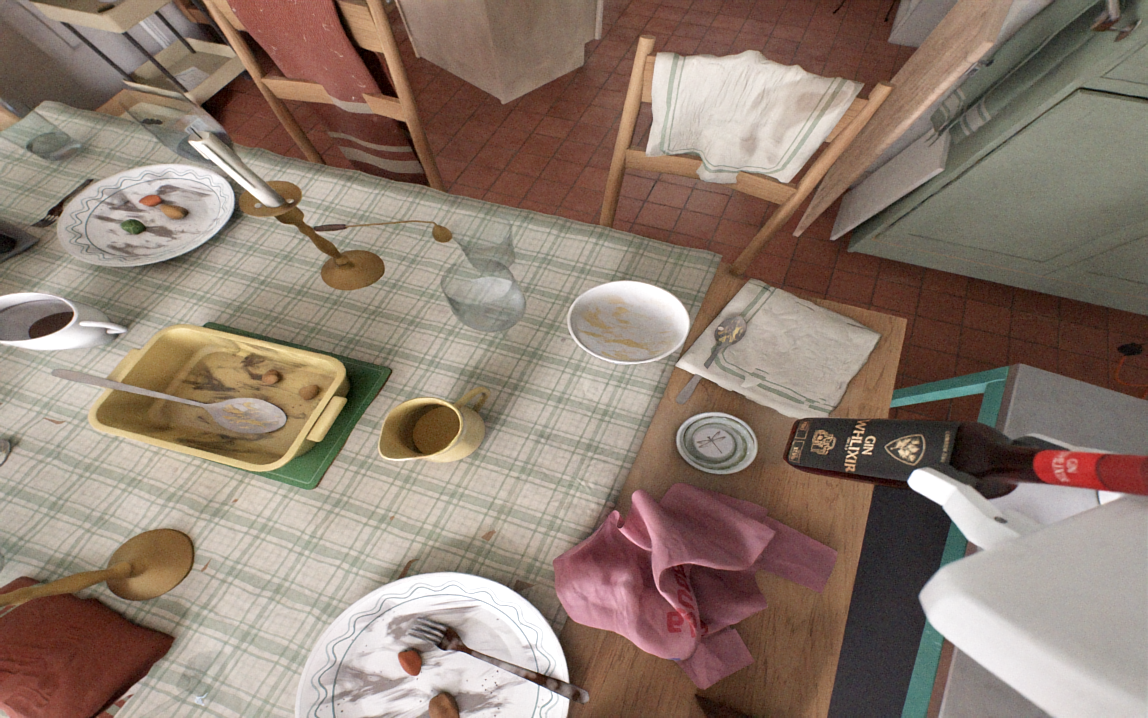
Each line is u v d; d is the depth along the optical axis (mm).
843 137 580
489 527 453
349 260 557
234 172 374
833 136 592
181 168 641
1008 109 970
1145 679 101
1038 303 1394
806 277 1441
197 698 392
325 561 439
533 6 1523
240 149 667
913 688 454
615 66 1902
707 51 1940
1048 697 115
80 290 576
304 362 501
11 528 455
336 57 711
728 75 560
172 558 434
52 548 446
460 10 1519
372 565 435
